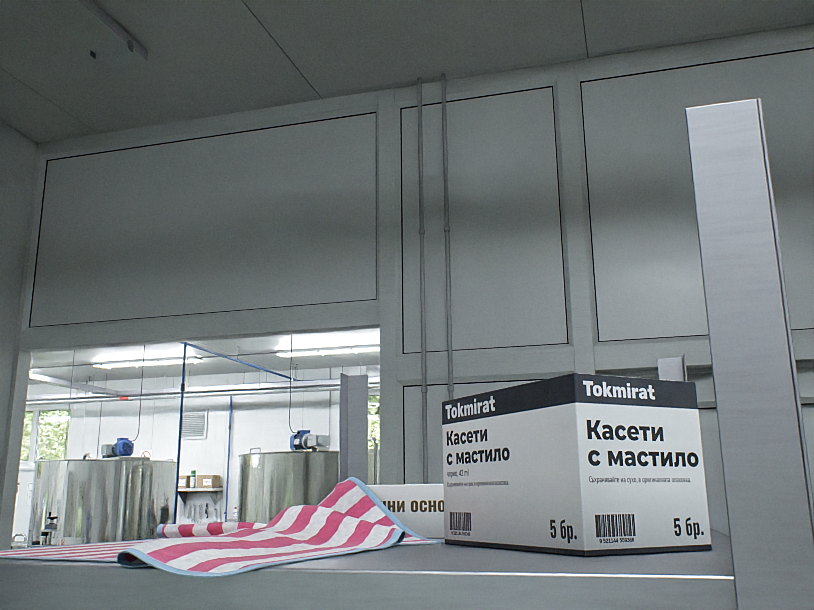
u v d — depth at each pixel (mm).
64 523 6730
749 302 364
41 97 3013
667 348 2478
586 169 2706
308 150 3036
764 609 334
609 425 476
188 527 677
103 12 2469
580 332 2564
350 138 2997
